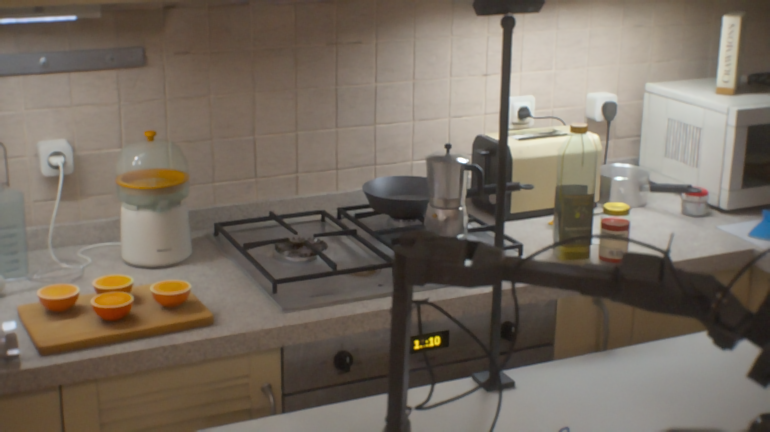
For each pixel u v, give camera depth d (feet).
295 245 7.825
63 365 6.084
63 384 6.252
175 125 8.085
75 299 6.577
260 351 6.719
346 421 6.341
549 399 6.626
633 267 4.299
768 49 10.240
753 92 9.121
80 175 7.893
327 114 8.563
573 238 4.208
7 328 6.015
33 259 7.661
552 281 4.413
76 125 7.787
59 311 6.578
